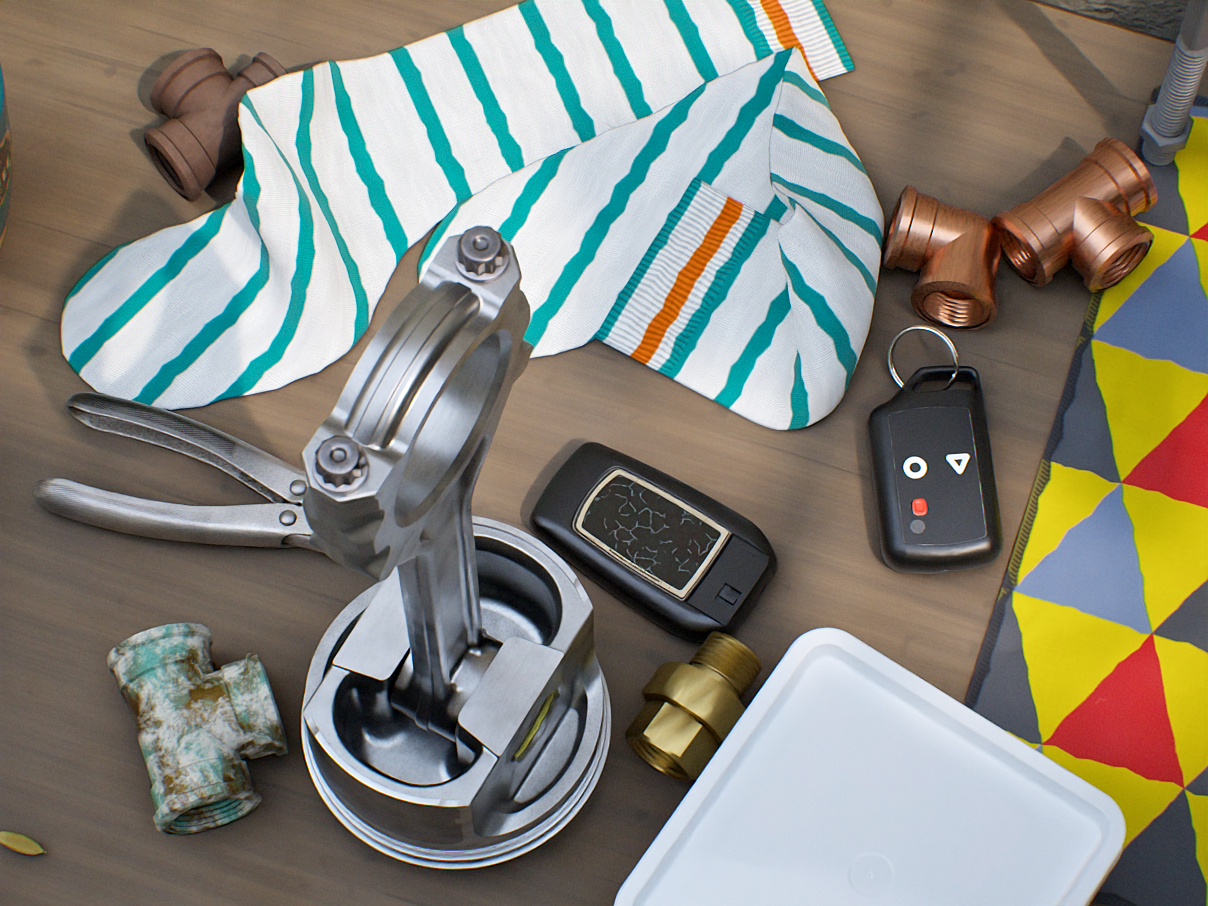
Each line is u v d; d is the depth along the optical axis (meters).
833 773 0.970
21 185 1.122
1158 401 1.090
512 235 1.112
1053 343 1.099
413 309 0.775
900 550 1.055
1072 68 1.141
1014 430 1.087
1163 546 1.069
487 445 0.845
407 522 0.803
